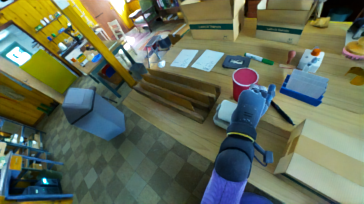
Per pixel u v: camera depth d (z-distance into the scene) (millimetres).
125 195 1247
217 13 524
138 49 3130
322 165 197
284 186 261
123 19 4184
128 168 1418
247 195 815
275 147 314
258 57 483
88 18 3348
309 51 394
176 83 520
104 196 1311
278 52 484
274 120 353
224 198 184
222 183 200
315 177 193
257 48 537
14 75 2150
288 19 413
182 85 503
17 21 2259
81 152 1841
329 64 375
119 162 1503
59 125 2607
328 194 174
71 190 1505
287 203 242
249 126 234
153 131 1587
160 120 498
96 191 1379
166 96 507
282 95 383
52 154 2110
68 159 1865
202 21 611
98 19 3573
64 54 2890
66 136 2247
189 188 1105
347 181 171
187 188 1110
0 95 2431
